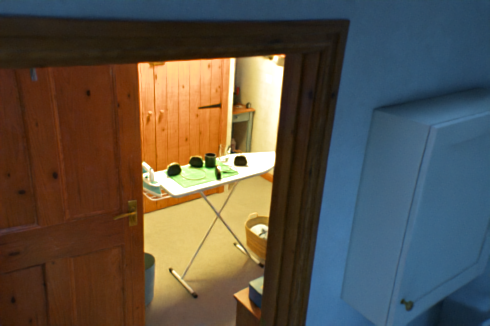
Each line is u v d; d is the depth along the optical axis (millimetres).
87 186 2096
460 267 1652
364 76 1227
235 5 881
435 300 1586
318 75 1107
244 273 3378
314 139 1166
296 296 1373
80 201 2108
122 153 2102
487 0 1482
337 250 1462
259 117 4920
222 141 4384
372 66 1234
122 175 2145
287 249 1333
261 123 4912
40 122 1883
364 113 1290
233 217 4160
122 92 1994
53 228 2084
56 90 1876
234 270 3405
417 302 1492
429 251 1436
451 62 1490
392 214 1328
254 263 3504
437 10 1331
